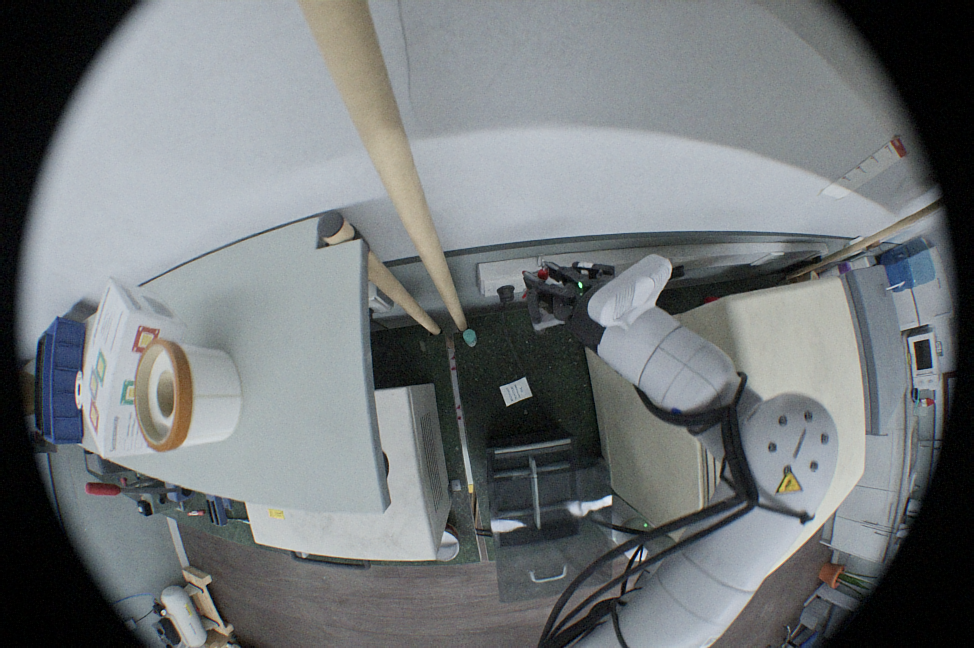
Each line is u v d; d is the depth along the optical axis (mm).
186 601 658
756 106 149
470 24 111
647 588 115
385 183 165
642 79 151
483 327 725
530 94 171
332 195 244
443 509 495
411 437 409
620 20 105
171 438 107
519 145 227
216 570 1028
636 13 98
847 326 219
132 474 536
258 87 110
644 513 414
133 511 734
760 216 380
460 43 124
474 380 693
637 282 186
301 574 1120
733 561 81
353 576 1148
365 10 62
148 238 180
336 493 165
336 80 86
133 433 127
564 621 137
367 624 1050
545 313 299
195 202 176
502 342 716
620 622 106
